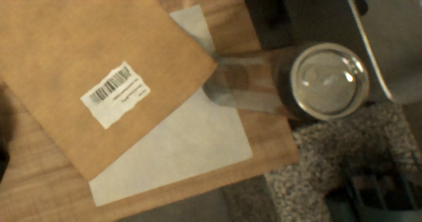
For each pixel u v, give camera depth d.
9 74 0.432
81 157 0.421
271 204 0.893
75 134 0.424
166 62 0.427
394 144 0.876
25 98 0.429
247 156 0.422
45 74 0.431
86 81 0.429
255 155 0.423
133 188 0.421
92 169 0.420
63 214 0.421
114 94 0.427
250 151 0.423
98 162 0.421
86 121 0.425
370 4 0.774
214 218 1.232
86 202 0.422
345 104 0.262
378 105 0.885
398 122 0.880
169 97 0.419
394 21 0.770
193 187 0.421
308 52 0.261
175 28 0.431
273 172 0.875
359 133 0.879
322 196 0.868
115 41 0.432
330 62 0.265
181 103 0.411
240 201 1.097
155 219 1.235
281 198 0.870
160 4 0.440
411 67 0.760
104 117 0.425
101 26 0.433
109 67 0.430
